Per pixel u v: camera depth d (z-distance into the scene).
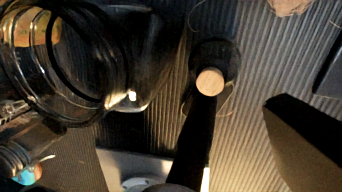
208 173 0.251
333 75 0.156
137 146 0.280
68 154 0.344
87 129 0.296
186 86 0.211
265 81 0.183
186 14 0.176
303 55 0.164
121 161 0.293
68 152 0.341
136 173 0.294
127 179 0.295
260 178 0.239
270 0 0.153
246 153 0.228
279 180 0.232
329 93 0.163
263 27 0.163
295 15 0.152
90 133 0.298
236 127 0.216
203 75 0.093
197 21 0.176
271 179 0.235
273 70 0.176
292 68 0.171
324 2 0.144
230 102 0.204
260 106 0.196
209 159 0.250
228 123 0.217
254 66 0.180
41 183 0.433
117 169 0.306
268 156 0.221
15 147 0.239
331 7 0.144
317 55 0.161
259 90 0.189
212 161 0.250
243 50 0.176
